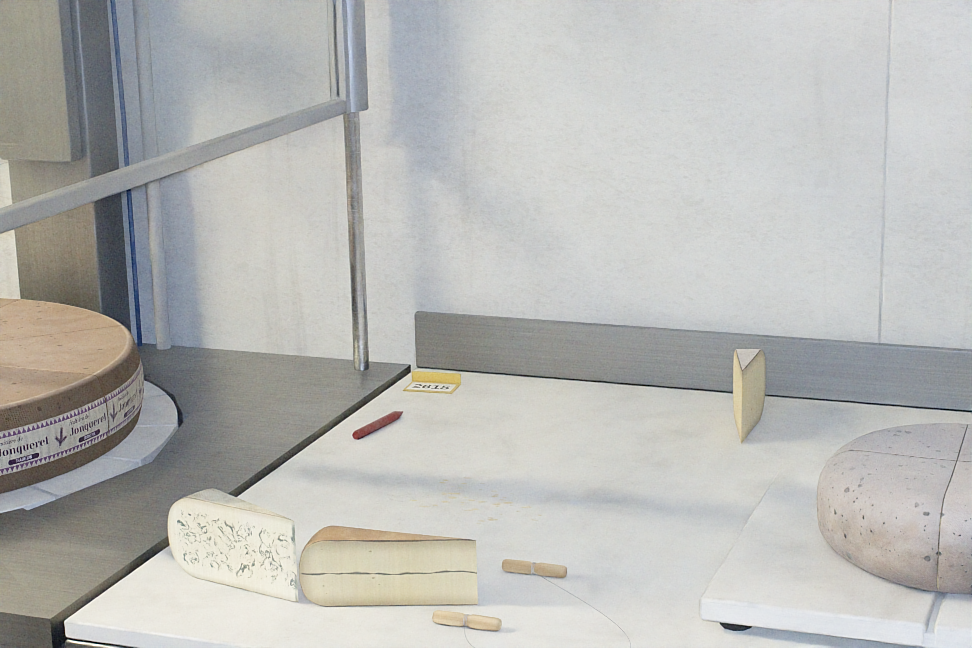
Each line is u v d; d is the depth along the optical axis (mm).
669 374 2471
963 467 1755
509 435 2293
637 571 1861
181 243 2716
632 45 2409
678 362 2462
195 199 2690
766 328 2442
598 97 2443
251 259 2683
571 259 2512
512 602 1792
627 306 2501
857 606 1676
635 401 2419
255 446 2273
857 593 1705
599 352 2497
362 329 2572
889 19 2291
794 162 2374
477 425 2335
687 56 2388
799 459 2181
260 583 1821
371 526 1999
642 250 2474
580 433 2294
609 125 2447
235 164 2653
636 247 2476
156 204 2666
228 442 2291
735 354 2305
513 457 2211
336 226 2622
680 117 2411
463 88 2505
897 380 2366
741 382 2215
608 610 1768
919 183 2327
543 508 2041
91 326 2446
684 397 2431
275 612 1781
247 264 2687
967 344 2356
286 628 1745
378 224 2599
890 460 1777
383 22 2521
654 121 2425
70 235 2660
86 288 2673
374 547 1774
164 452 2258
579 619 1750
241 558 1827
